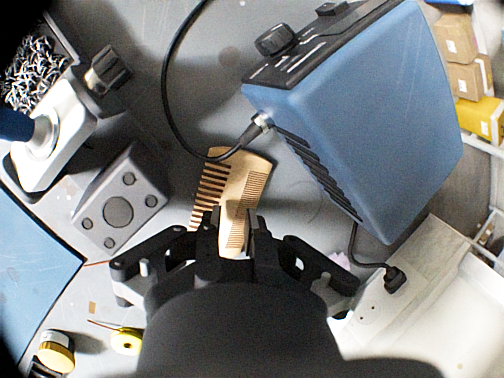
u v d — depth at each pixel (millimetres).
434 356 289
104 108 104
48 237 167
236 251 249
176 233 151
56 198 164
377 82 127
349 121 132
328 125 128
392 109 139
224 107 195
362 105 130
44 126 88
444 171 189
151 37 147
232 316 67
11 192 139
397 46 121
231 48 175
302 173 250
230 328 63
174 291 107
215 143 205
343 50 115
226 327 63
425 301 314
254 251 141
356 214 194
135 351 251
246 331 62
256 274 116
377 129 141
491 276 271
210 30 162
